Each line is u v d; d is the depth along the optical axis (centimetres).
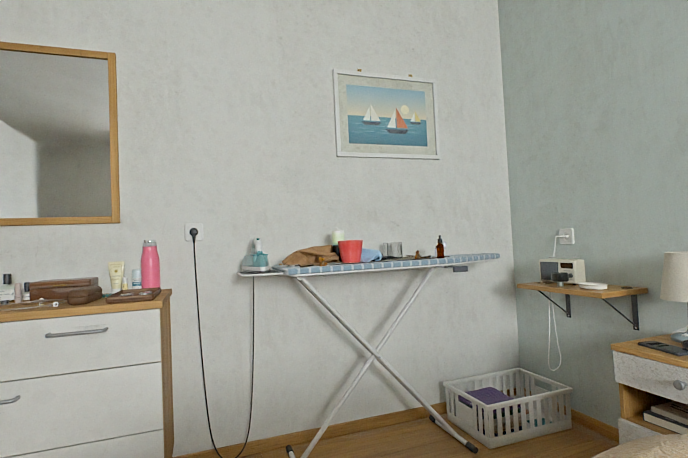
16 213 160.9
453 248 228.6
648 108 166.6
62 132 167.5
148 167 178.7
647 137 167.3
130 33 179.0
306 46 205.7
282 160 198.7
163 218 179.7
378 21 220.0
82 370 129.7
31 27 166.7
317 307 200.9
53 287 150.6
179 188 182.5
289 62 202.3
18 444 123.2
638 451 55.5
